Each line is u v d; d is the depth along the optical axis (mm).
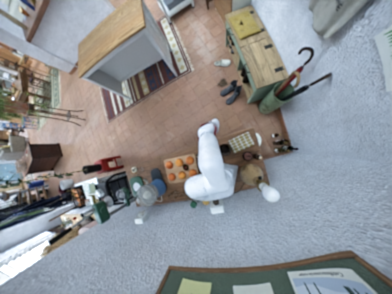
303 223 336
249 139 691
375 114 401
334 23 409
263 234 361
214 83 1594
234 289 213
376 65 361
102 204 619
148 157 1993
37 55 1812
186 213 679
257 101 1451
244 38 1027
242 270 254
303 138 1045
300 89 764
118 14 951
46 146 2602
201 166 283
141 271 336
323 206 362
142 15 866
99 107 2305
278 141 1410
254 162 701
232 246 356
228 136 736
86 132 2491
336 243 221
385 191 286
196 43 1625
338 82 535
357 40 386
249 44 1020
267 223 404
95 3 1507
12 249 1188
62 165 2988
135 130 2041
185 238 463
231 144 723
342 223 261
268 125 1433
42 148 2492
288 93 1007
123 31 935
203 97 1653
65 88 2756
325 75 552
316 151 910
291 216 390
